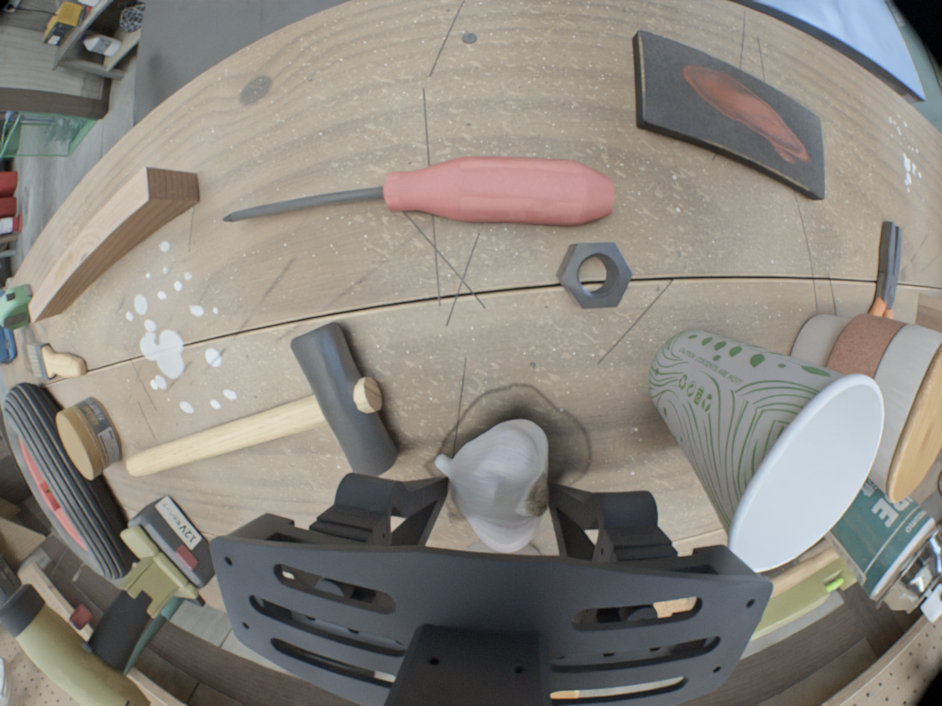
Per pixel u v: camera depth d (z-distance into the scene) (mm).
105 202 167
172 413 224
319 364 159
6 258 1191
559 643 56
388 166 149
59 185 971
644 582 53
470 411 188
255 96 137
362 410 170
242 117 142
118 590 347
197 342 205
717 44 93
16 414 200
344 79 132
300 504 233
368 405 167
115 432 250
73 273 146
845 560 85
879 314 112
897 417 57
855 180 95
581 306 146
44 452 214
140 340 205
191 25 131
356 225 161
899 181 75
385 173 150
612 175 137
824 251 122
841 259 119
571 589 55
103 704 76
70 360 216
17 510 455
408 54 125
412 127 140
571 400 179
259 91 136
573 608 55
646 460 186
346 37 122
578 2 101
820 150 92
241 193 159
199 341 209
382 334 179
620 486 194
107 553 269
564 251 153
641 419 178
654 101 110
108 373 226
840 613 154
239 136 147
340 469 214
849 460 68
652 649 66
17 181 961
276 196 158
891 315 108
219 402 211
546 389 178
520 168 120
